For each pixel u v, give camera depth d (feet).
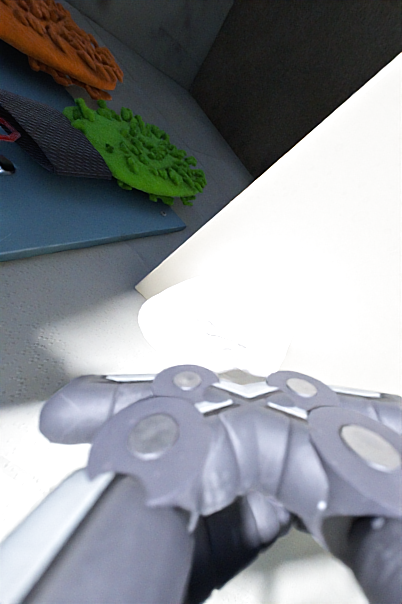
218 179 1.635
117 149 0.608
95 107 0.963
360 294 0.295
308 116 1.886
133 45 1.594
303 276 0.321
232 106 2.113
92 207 0.633
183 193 0.814
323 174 0.226
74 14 1.225
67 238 0.536
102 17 1.367
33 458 0.372
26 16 0.570
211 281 0.375
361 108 0.182
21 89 0.648
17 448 0.365
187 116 1.804
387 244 0.239
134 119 0.719
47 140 0.462
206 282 0.370
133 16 1.439
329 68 1.648
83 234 0.572
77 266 0.578
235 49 1.836
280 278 0.345
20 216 0.483
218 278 0.393
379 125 0.183
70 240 0.540
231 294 0.334
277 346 0.322
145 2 1.404
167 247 0.868
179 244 0.932
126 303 0.629
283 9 1.572
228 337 0.295
